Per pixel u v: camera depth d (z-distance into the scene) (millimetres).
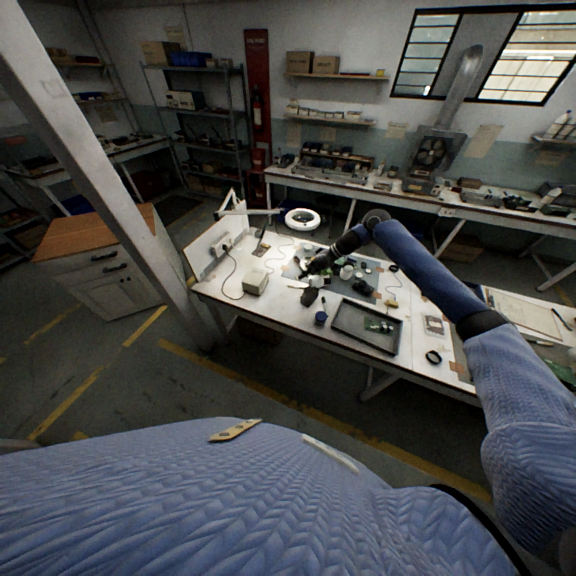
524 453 198
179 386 1542
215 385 1552
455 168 2360
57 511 61
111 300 1779
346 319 1052
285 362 1684
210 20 2276
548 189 2101
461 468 1257
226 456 124
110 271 1570
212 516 64
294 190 3308
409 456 1291
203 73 2655
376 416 1436
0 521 57
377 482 256
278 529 65
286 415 1428
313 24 2011
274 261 1358
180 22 2386
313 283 1146
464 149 2221
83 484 79
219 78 2626
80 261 1460
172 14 2363
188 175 3510
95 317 1940
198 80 2723
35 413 1406
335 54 2095
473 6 1644
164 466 100
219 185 3711
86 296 1658
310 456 175
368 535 86
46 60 503
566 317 1095
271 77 2420
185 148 3535
